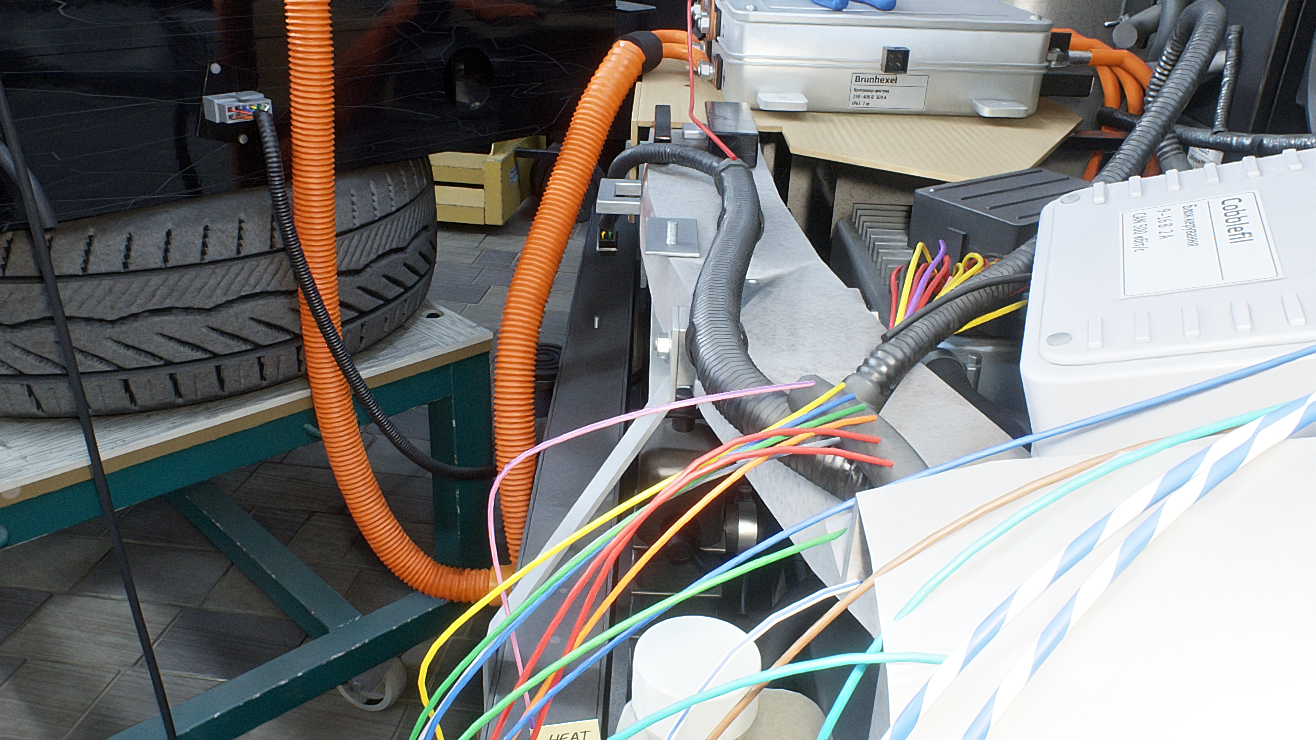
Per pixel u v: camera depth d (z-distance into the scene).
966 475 0.219
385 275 1.032
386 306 1.048
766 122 0.822
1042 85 0.881
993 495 0.211
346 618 1.191
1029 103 0.863
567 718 0.556
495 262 2.694
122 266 0.858
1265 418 0.192
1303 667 0.162
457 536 1.206
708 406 0.468
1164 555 0.184
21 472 0.851
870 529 0.218
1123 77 0.956
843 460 0.333
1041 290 0.321
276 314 0.936
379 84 0.970
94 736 1.235
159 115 0.840
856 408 0.314
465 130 1.055
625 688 0.889
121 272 0.859
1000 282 0.394
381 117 0.982
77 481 0.877
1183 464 0.189
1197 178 0.350
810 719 0.378
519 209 3.098
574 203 0.911
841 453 0.280
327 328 0.912
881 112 0.862
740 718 0.353
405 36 0.974
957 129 0.826
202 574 1.510
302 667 1.118
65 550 1.548
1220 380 0.253
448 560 1.237
